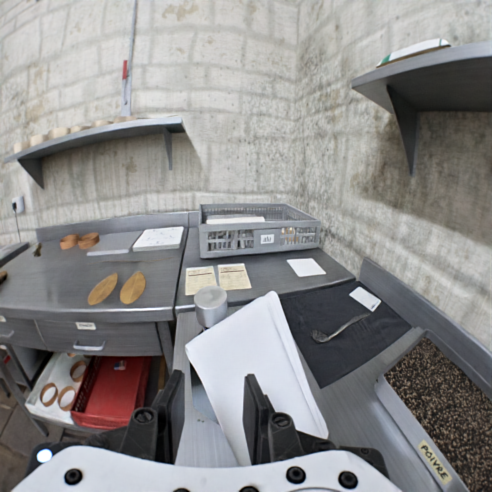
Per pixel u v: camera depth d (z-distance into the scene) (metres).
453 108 0.220
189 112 0.891
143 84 0.767
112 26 0.589
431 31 0.220
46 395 0.550
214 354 0.155
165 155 0.925
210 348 0.156
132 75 0.731
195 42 0.776
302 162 1.024
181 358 0.329
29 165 0.550
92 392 0.705
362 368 0.308
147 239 0.817
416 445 0.150
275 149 1.092
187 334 0.385
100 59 0.632
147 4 0.615
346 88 0.603
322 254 0.812
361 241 0.625
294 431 0.059
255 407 0.074
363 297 0.519
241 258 0.740
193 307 0.476
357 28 0.466
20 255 0.564
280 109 1.025
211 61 0.834
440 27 0.191
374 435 0.195
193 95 0.868
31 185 0.654
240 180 1.092
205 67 0.837
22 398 0.402
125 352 0.492
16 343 0.335
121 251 0.713
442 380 0.214
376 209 0.545
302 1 0.756
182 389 0.092
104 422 0.569
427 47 0.170
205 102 0.899
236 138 1.011
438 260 0.326
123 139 0.819
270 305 0.216
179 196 1.016
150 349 0.514
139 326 0.481
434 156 0.314
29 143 0.500
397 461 0.151
